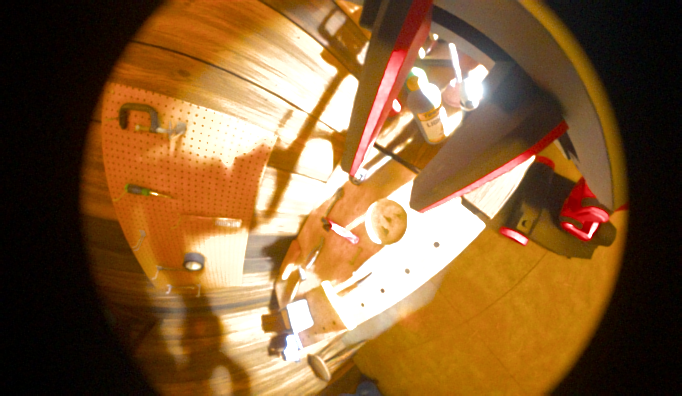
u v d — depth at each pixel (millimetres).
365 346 1242
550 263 425
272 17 195
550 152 484
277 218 680
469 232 273
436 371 701
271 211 629
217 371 505
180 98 193
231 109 307
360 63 412
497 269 681
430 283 989
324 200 701
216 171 367
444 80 347
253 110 347
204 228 440
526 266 544
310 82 385
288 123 437
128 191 154
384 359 1051
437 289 939
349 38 331
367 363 1160
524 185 562
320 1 208
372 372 1082
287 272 866
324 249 639
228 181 412
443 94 348
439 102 230
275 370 826
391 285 384
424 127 298
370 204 493
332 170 686
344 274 524
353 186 569
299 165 569
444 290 901
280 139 457
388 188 452
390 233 417
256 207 567
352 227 536
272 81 325
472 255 823
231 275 697
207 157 325
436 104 229
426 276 322
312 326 623
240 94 296
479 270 765
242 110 328
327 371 846
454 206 307
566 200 307
